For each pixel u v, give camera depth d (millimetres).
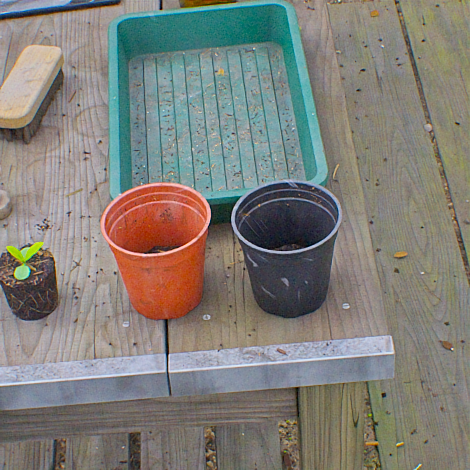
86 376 1287
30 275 1324
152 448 1904
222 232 1430
